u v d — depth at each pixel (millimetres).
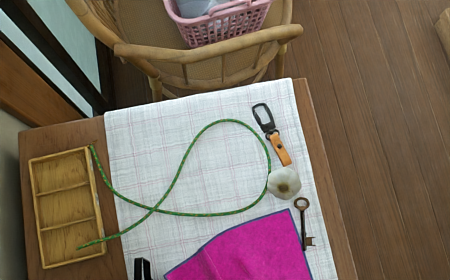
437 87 1610
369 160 1536
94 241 594
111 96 1573
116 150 652
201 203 632
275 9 1250
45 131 662
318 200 633
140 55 913
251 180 640
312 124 665
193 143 650
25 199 634
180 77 1193
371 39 1663
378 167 1529
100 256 613
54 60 1039
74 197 632
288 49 1652
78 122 666
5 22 887
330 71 1628
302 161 648
